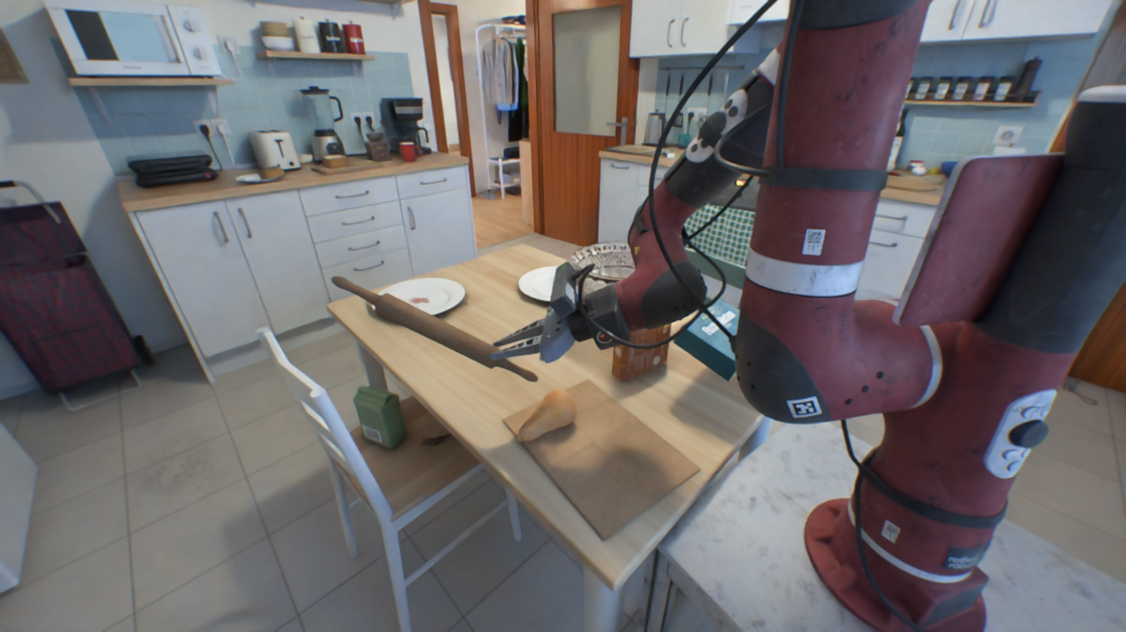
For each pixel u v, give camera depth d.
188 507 1.498
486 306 1.229
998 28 1.642
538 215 4.085
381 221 2.434
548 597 1.231
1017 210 0.371
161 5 1.716
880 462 0.544
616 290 0.647
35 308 1.764
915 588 0.517
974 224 0.370
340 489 1.206
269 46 2.176
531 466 0.716
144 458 1.696
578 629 1.159
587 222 3.692
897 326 0.462
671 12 2.507
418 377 0.933
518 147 5.509
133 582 1.273
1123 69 1.706
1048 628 0.536
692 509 0.688
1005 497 0.465
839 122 0.357
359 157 2.681
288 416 1.906
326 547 1.367
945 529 0.483
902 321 0.416
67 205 1.969
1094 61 1.698
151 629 1.163
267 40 2.155
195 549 1.363
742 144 0.566
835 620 0.545
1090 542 1.370
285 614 1.195
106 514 1.475
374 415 1.091
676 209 0.667
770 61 0.524
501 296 1.286
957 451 0.460
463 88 4.957
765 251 0.426
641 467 0.708
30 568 1.312
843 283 0.405
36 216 1.837
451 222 2.753
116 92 1.961
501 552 1.350
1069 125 0.354
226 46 2.155
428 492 1.017
